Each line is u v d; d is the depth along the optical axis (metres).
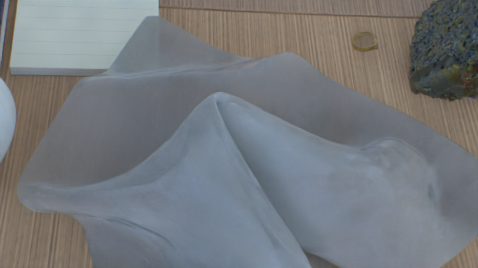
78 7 0.594
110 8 0.597
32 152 0.524
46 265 0.477
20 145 0.527
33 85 0.558
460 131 0.571
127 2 0.603
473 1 0.543
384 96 0.584
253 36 0.607
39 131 0.535
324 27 0.621
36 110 0.545
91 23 0.586
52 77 0.564
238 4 0.627
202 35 0.603
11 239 0.485
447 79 0.548
